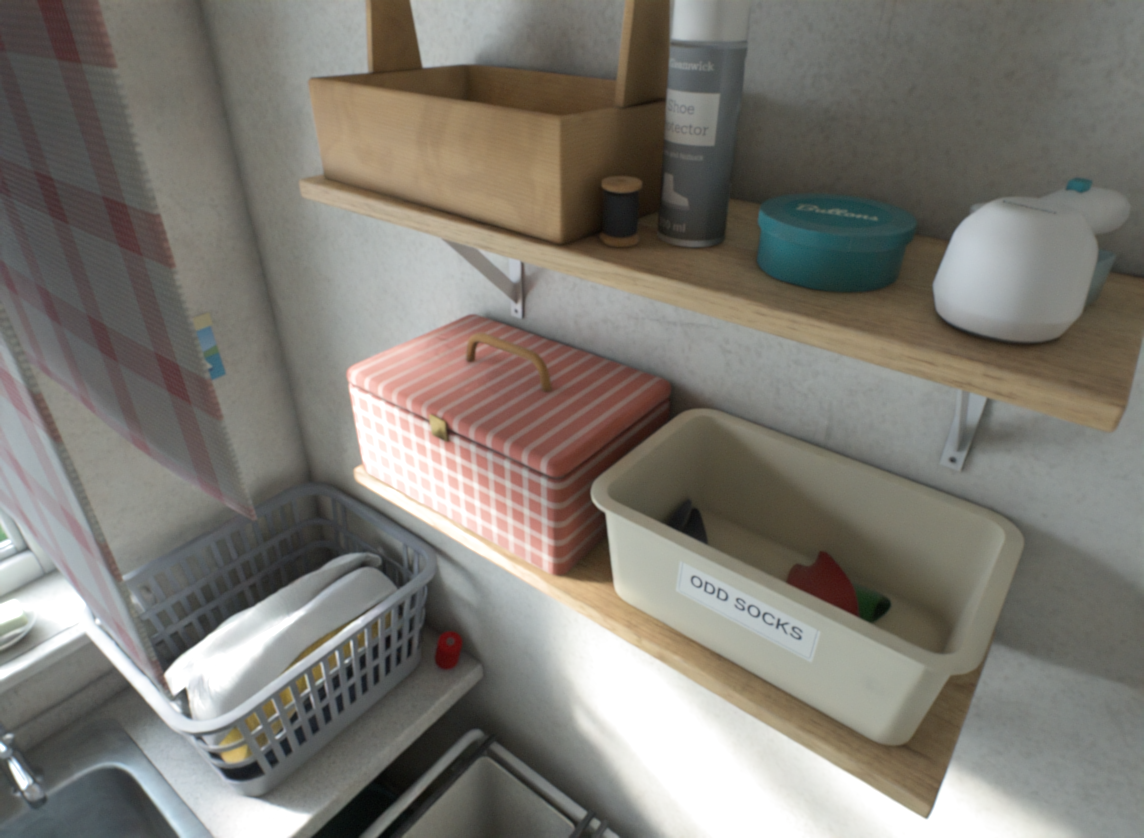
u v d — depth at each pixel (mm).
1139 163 455
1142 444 519
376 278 1013
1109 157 463
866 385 630
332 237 1038
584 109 667
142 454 1146
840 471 659
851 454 667
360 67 854
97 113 149
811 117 564
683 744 1027
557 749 1270
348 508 1331
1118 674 600
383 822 1162
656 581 617
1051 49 458
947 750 545
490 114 501
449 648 1260
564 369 772
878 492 643
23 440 175
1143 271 477
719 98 460
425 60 787
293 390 1320
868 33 517
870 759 538
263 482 1349
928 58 501
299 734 1155
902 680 497
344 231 1013
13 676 1069
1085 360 368
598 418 687
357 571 1238
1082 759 653
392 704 1231
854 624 491
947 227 538
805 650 538
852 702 539
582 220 515
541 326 849
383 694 1235
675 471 722
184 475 213
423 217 577
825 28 532
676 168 489
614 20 632
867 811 853
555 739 1259
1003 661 660
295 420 1360
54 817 1100
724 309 441
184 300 163
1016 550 559
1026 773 695
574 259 498
